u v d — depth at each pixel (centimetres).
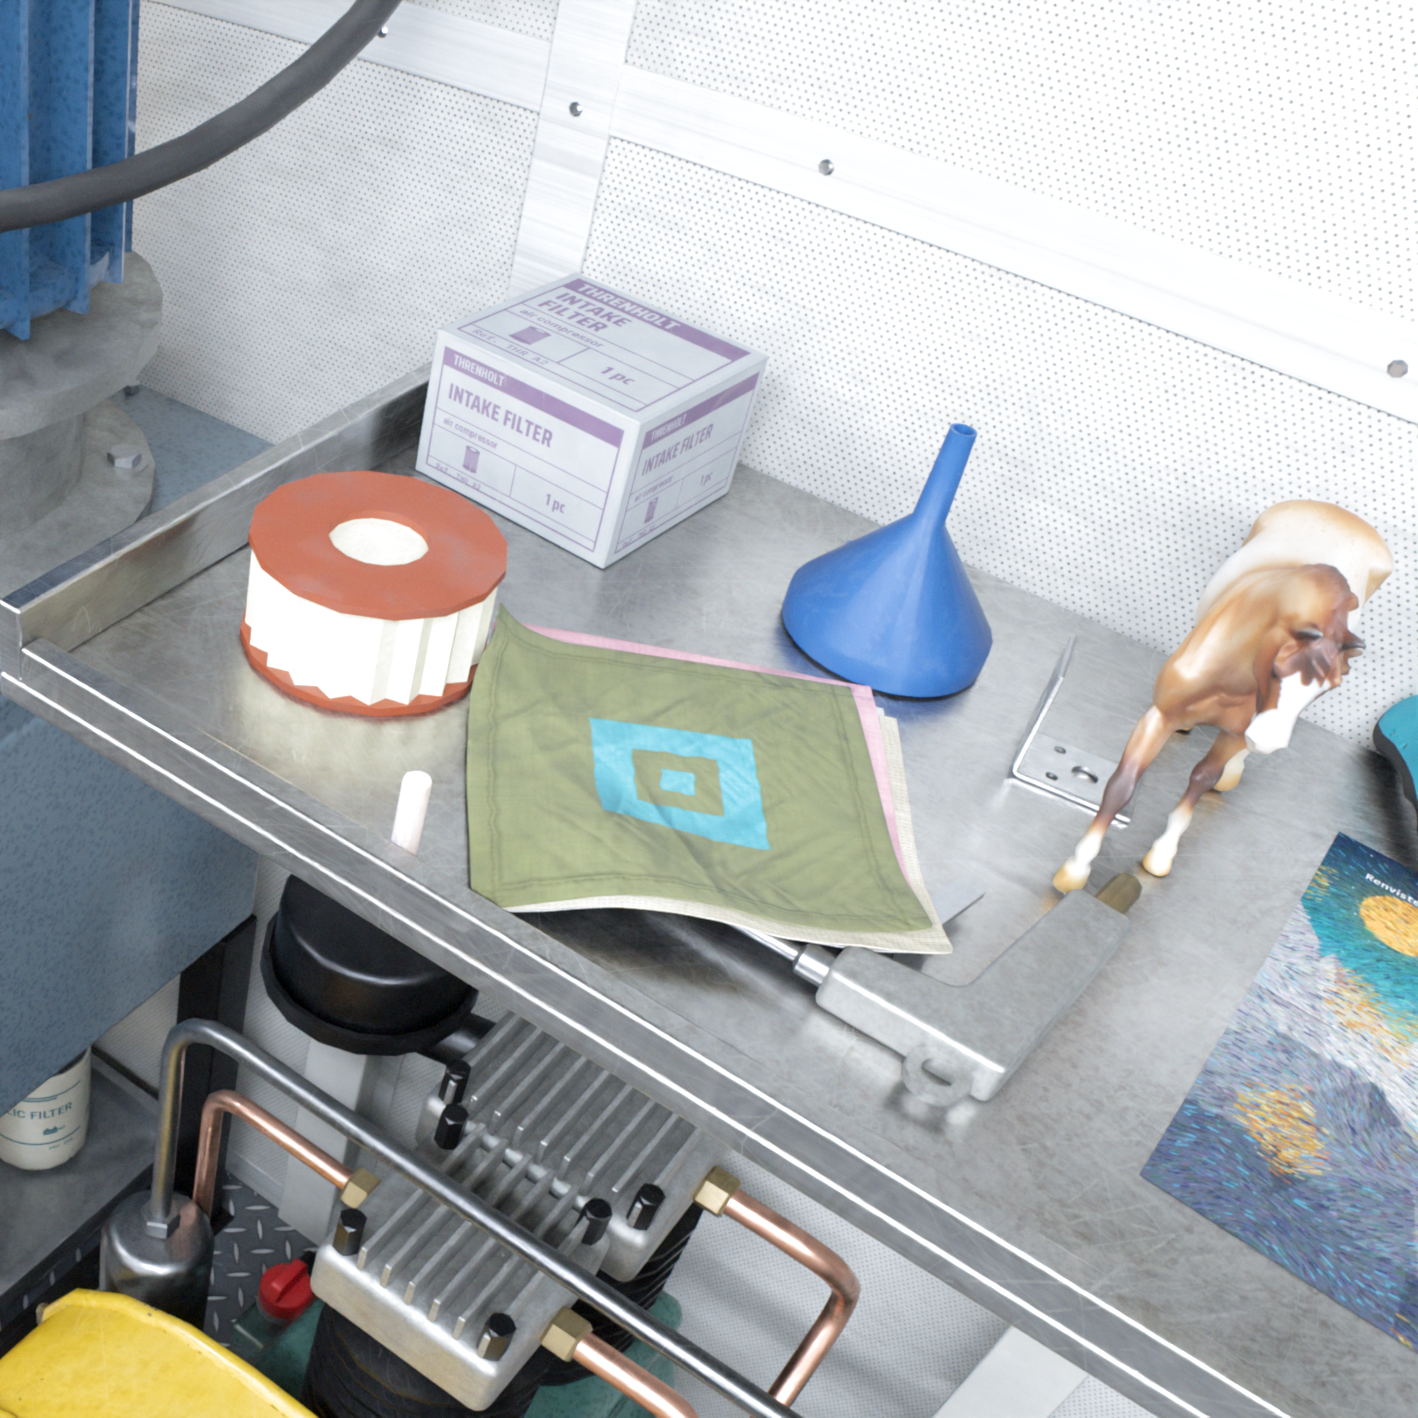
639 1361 96.5
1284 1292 43.6
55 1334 91.7
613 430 65.6
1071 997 49.9
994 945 53.8
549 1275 67.9
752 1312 112.0
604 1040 50.4
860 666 63.7
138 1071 155.8
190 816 103.8
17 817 88.3
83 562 62.5
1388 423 57.6
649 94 71.8
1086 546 68.8
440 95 79.7
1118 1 56.7
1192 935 54.4
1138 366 63.3
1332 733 63.5
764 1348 113.0
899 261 68.2
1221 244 58.7
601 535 68.8
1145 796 59.9
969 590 63.6
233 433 97.1
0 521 83.5
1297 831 58.7
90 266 75.6
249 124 68.1
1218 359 60.9
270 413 99.9
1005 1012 49.1
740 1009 51.4
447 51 77.7
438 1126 82.3
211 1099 88.1
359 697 61.7
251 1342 118.9
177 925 110.5
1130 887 54.0
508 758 59.5
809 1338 88.9
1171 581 66.9
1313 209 55.8
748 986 52.1
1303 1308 43.2
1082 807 59.3
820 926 52.3
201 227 95.5
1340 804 60.0
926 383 70.3
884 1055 50.1
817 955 51.2
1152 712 51.9
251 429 101.8
